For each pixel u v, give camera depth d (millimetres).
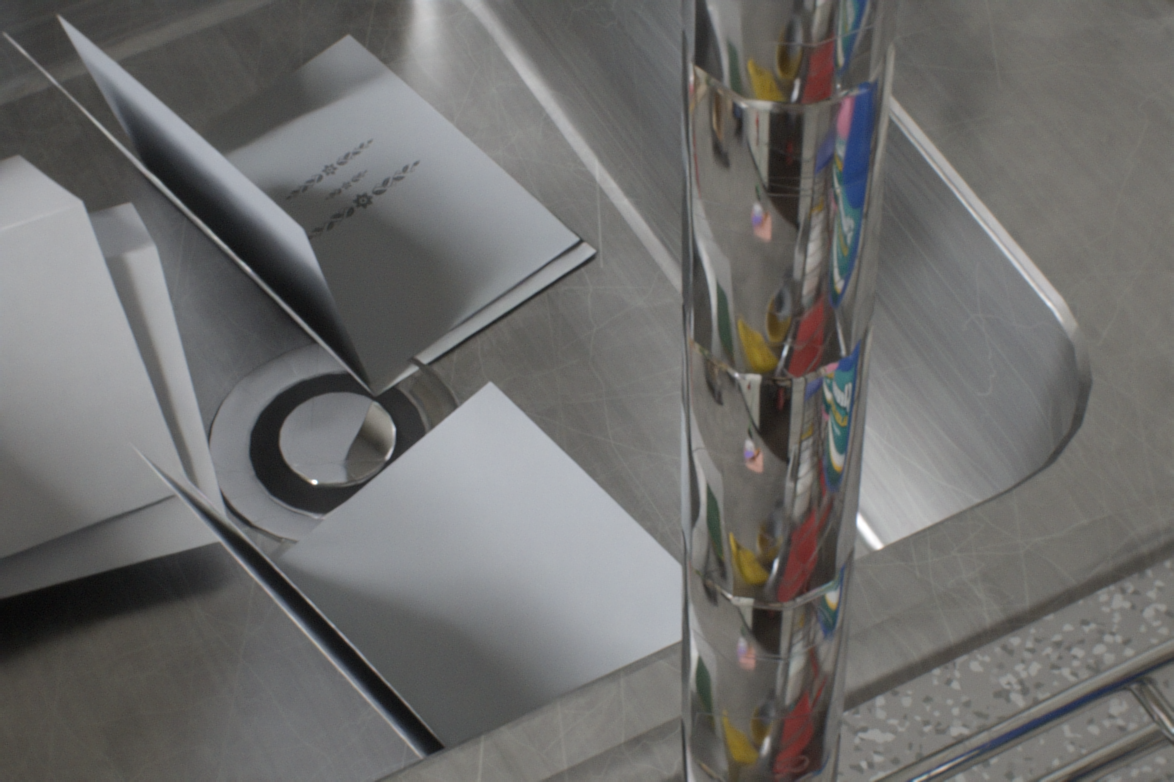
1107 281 838
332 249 1083
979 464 911
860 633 765
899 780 505
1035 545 781
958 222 870
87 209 1103
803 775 460
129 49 1154
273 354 1056
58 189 1018
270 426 1034
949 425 920
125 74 1014
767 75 341
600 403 1037
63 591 993
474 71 1142
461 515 991
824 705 447
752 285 369
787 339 376
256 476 1021
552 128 1122
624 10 1042
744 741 450
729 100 346
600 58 1077
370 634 974
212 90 1140
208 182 1030
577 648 958
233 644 977
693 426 400
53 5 1128
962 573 776
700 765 464
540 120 1125
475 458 1002
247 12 1167
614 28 1056
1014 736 511
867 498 995
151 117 1030
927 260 896
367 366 1048
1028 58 895
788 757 453
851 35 338
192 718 960
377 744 951
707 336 383
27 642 980
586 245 1082
